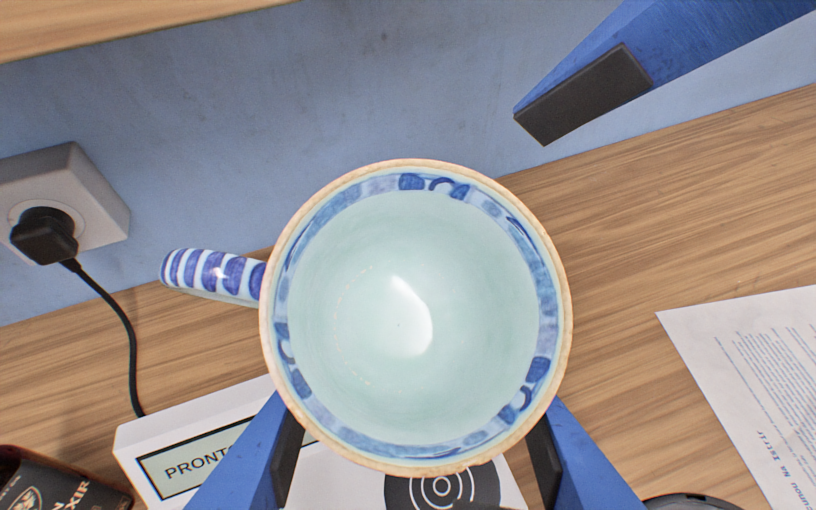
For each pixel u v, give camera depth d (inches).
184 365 16.79
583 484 3.52
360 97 16.65
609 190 21.20
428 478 12.38
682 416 14.37
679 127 23.89
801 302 16.66
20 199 13.45
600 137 22.97
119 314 16.91
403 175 4.59
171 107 14.59
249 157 16.90
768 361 15.31
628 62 4.00
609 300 17.33
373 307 6.50
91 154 14.81
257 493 3.47
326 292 5.89
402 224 5.63
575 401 14.92
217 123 15.51
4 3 4.56
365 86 16.40
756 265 17.90
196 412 12.05
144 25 5.11
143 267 19.01
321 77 15.58
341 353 6.12
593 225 19.86
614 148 23.15
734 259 18.16
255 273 4.24
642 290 17.51
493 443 3.99
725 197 20.39
